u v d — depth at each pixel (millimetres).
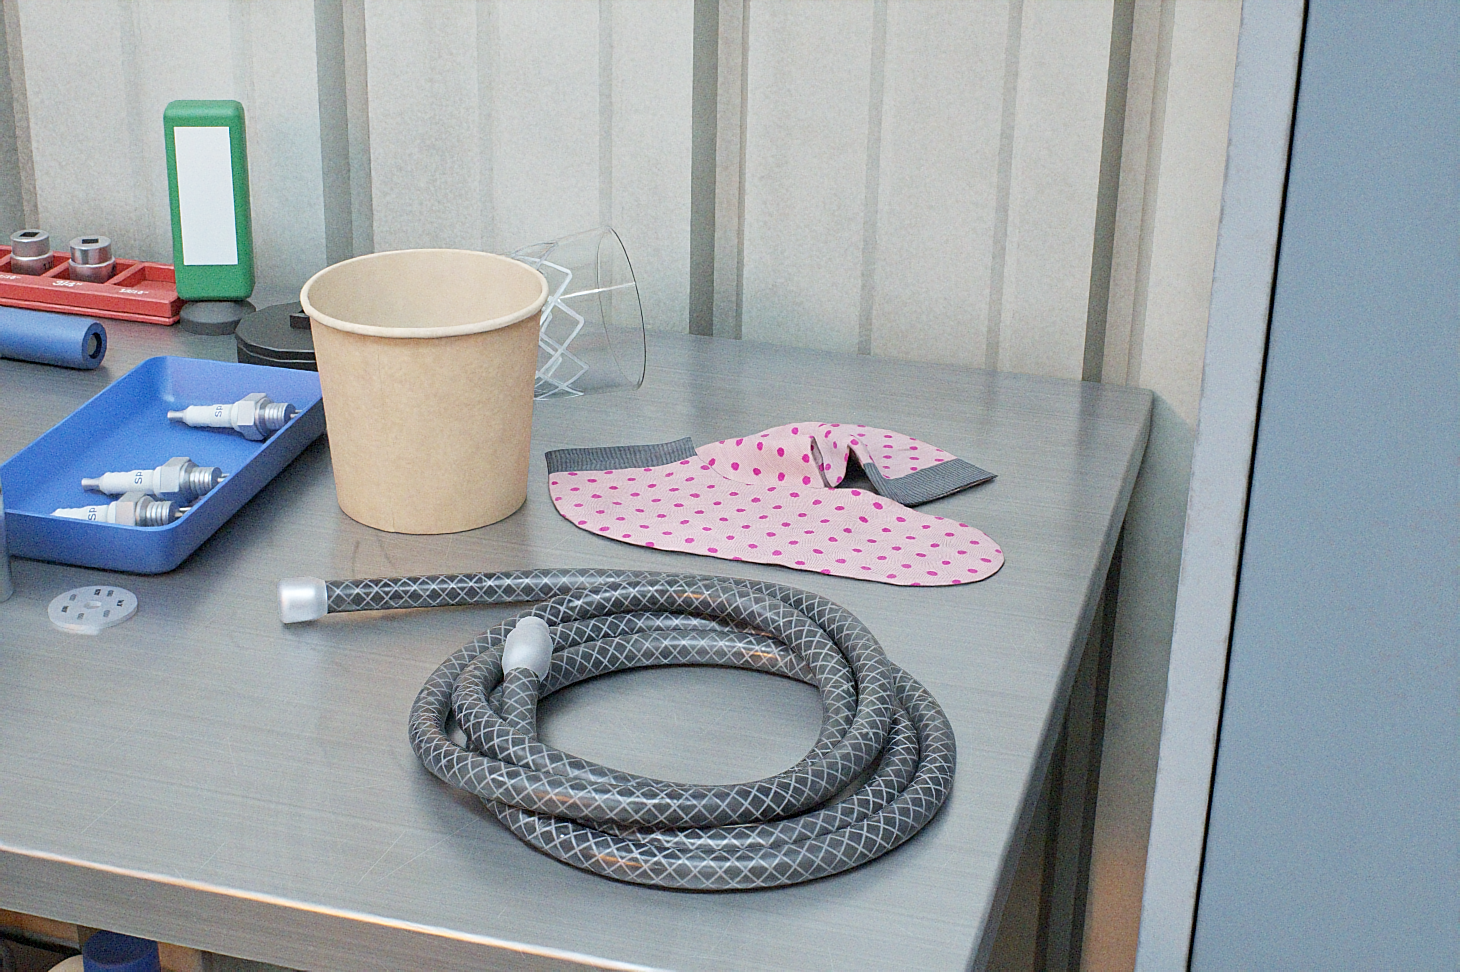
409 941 785
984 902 802
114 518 1039
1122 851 1385
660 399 1231
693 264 1316
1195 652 829
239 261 1300
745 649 948
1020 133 1231
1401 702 814
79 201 1410
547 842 815
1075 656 997
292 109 1345
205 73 1351
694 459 1137
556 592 1000
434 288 1124
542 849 819
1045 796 1312
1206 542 811
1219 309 777
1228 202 762
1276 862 853
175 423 1180
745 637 951
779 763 886
